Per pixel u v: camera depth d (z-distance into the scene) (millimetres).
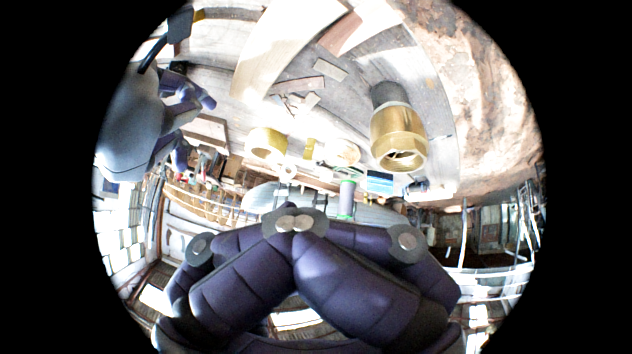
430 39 204
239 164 2117
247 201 2486
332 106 198
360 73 126
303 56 111
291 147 360
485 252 1921
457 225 5143
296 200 2482
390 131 101
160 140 55
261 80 125
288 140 326
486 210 2455
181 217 4234
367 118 209
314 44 93
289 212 55
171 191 2378
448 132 161
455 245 4843
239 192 3068
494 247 1972
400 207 3203
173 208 3983
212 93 156
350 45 82
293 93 181
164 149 62
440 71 376
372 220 2531
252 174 3685
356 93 162
